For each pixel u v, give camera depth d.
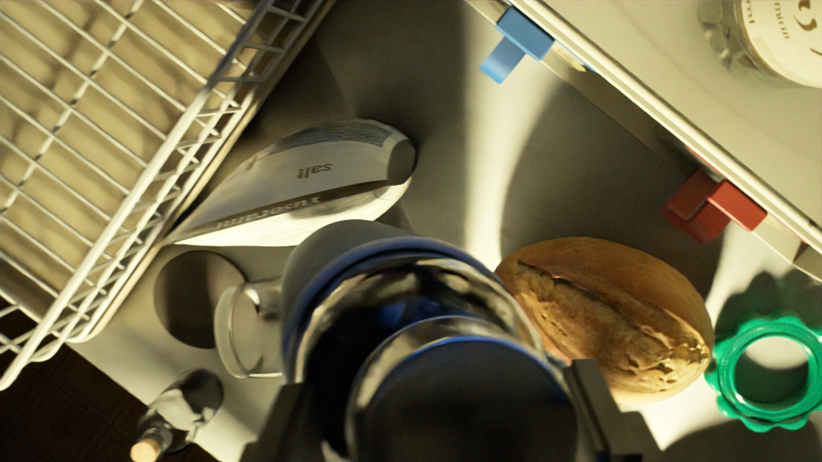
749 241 0.508
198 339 0.552
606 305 0.451
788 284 0.511
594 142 0.505
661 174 0.505
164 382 0.567
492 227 0.522
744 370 0.524
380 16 0.502
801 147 0.333
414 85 0.509
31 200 0.523
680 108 0.334
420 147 0.516
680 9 0.327
